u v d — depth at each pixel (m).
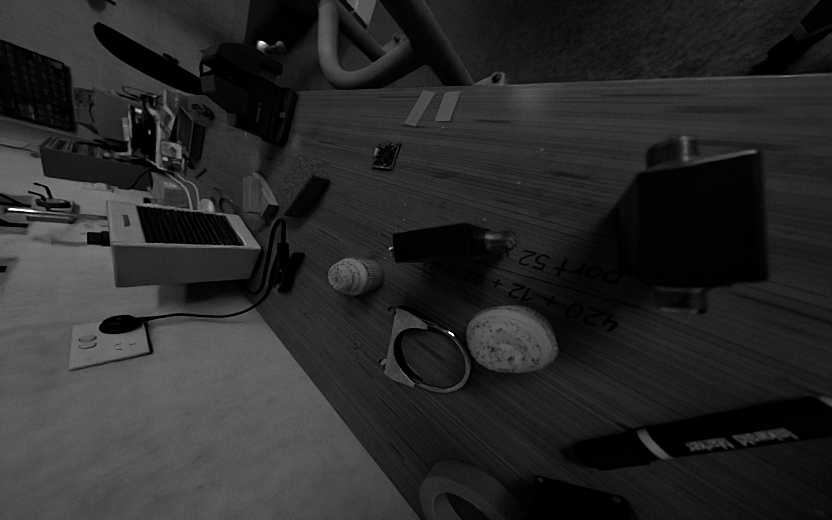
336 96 0.315
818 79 0.106
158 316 0.409
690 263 0.084
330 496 0.266
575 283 0.166
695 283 0.090
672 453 0.130
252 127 0.375
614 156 0.150
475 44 0.924
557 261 0.172
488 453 0.214
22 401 0.262
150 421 0.280
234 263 0.463
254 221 0.511
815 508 0.113
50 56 1.696
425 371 0.252
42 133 1.692
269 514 0.238
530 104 0.176
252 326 0.485
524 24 0.817
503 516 0.185
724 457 0.129
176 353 0.375
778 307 0.116
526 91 0.178
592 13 0.706
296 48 1.710
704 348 0.132
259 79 0.346
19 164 0.959
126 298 0.452
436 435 0.248
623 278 0.150
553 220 0.172
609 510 0.149
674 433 0.131
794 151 0.111
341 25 0.954
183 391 0.324
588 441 0.160
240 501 0.240
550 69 0.779
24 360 0.300
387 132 0.264
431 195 0.234
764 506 0.122
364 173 0.291
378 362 0.282
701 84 0.127
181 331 0.418
